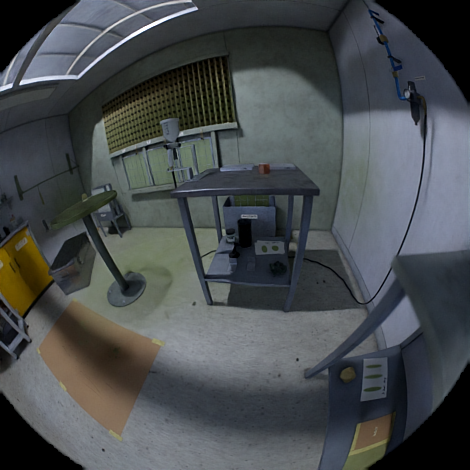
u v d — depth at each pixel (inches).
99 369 25.56
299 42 29.68
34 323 30.90
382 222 31.01
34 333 26.95
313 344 30.48
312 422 14.29
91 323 38.33
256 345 33.37
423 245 15.95
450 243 8.67
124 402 19.43
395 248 25.30
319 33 23.57
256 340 34.52
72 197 81.81
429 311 3.66
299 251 28.99
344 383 14.29
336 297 40.29
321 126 48.19
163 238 81.18
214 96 50.16
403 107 13.40
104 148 71.21
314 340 31.30
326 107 43.39
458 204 6.40
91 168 80.19
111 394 20.32
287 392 22.09
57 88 27.86
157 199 82.27
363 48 13.16
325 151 52.95
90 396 17.57
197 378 27.23
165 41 33.76
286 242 49.61
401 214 23.12
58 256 50.78
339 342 28.74
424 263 6.44
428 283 5.05
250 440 13.61
